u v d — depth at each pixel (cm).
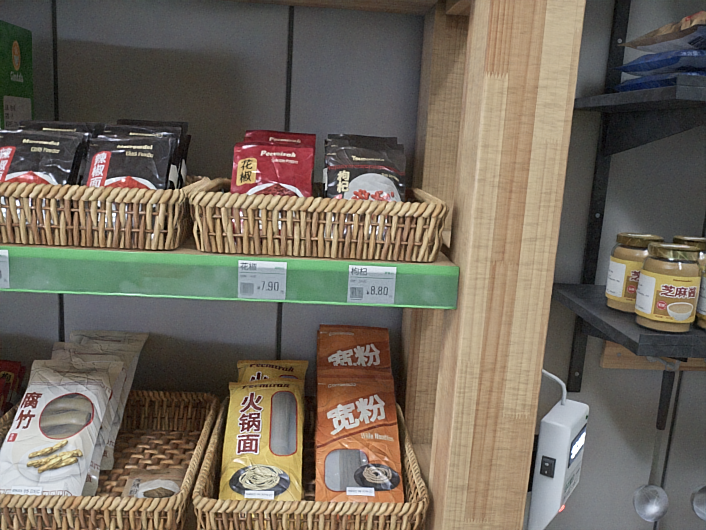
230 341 125.8
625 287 104.0
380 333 122.4
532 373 78.2
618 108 107.2
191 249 80.3
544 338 77.4
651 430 135.1
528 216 74.4
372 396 107.7
